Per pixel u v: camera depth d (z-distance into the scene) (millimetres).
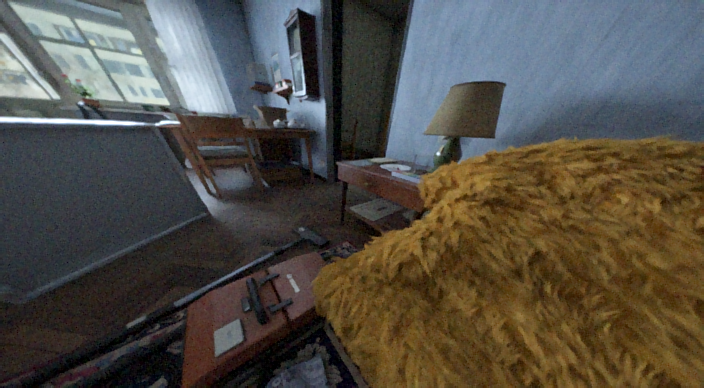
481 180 310
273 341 427
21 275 603
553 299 206
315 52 1401
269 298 476
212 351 363
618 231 190
